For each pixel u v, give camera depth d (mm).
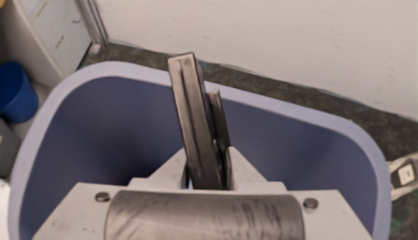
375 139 705
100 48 756
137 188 117
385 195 270
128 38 773
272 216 79
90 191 112
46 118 292
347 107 736
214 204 83
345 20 517
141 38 749
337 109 733
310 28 563
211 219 79
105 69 315
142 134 455
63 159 332
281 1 524
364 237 83
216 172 162
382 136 708
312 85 749
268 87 750
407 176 544
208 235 76
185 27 676
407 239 600
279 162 415
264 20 587
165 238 75
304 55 646
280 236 75
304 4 511
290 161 400
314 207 103
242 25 625
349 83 694
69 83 308
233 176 153
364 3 461
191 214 80
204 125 162
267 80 757
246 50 700
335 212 100
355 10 485
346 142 303
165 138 449
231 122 348
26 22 1010
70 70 1454
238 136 377
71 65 1450
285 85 753
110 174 479
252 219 79
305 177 425
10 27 1058
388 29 492
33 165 275
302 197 112
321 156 355
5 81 1427
